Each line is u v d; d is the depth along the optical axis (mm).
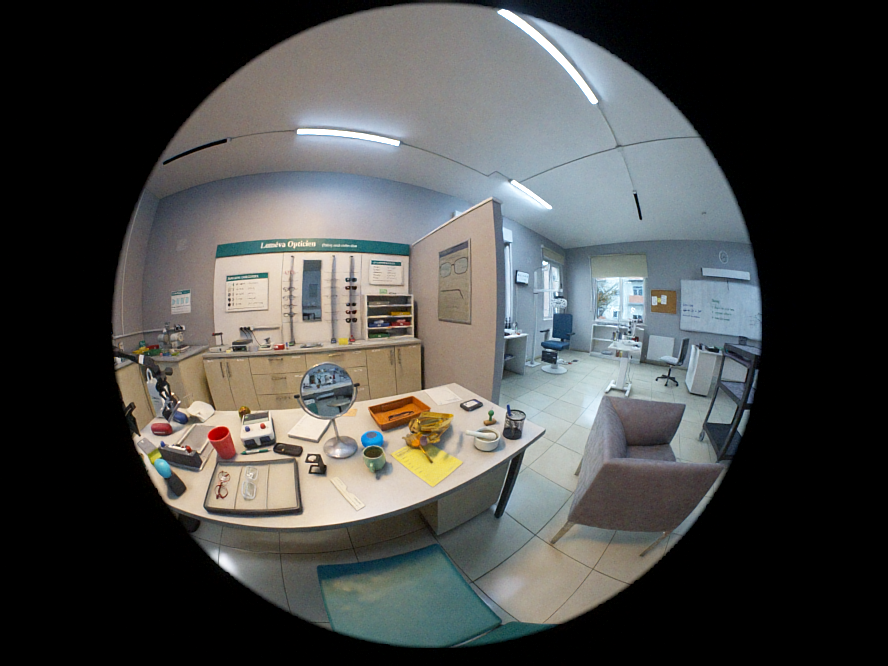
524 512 770
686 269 1819
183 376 721
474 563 464
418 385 2338
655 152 562
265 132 744
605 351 3955
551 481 980
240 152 792
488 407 930
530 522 679
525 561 412
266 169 1300
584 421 1640
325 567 198
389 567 262
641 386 2021
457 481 464
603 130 758
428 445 643
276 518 208
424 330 2359
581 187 1901
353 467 492
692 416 777
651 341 2832
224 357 1171
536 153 1502
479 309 1509
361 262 2214
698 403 870
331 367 571
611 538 310
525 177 2045
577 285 4761
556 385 2735
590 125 784
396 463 539
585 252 4378
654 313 2789
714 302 1161
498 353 1407
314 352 1707
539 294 4210
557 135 1111
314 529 234
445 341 1963
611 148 936
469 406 916
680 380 1659
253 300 1568
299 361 1628
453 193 2712
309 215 1816
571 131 978
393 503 371
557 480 972
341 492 376
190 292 1043
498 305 1362
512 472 719
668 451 404
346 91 673
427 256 2205
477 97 860
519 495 925
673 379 1667
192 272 1029
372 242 2230
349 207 2056
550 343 3321
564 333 3421
